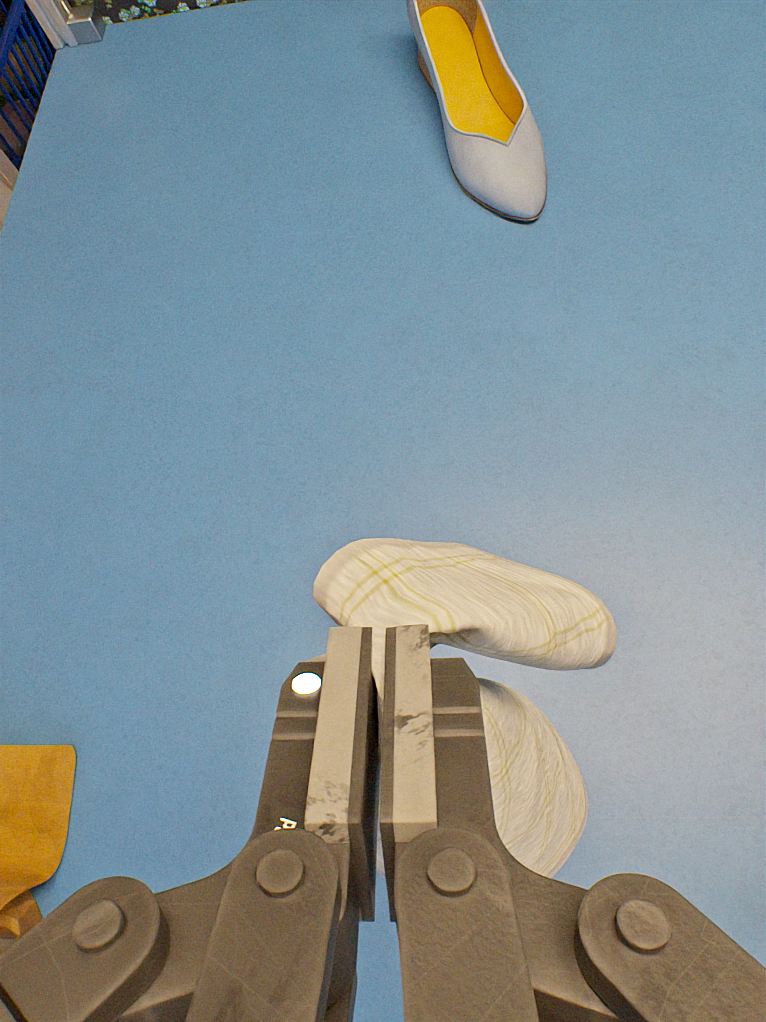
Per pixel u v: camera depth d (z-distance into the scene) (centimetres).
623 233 57.2
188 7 77.0
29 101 172.0
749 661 44.8
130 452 58.7
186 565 54.3
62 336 64.3
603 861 42.5
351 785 8.6
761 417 50.0
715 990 6.3
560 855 20.7
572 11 66.7
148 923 7.2
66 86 76.7
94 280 65.9
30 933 7.2
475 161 58.5
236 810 47.5
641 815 43.0
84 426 60.4
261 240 63.8
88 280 66.1
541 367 54.5
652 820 42.8
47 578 56.1
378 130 65.9
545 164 59.0
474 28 62.6
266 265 62.7
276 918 7.1
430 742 9.0
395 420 55.2
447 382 55.5
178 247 65.4
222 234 64.9
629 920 6.7
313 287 61.0
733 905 40.5
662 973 6.4
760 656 44.8
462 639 12.4
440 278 58.9
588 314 55.3
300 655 50.3
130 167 70.3
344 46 70.7
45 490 59.0
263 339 60.1
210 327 61.5
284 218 64.2
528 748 16.9
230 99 71.0
